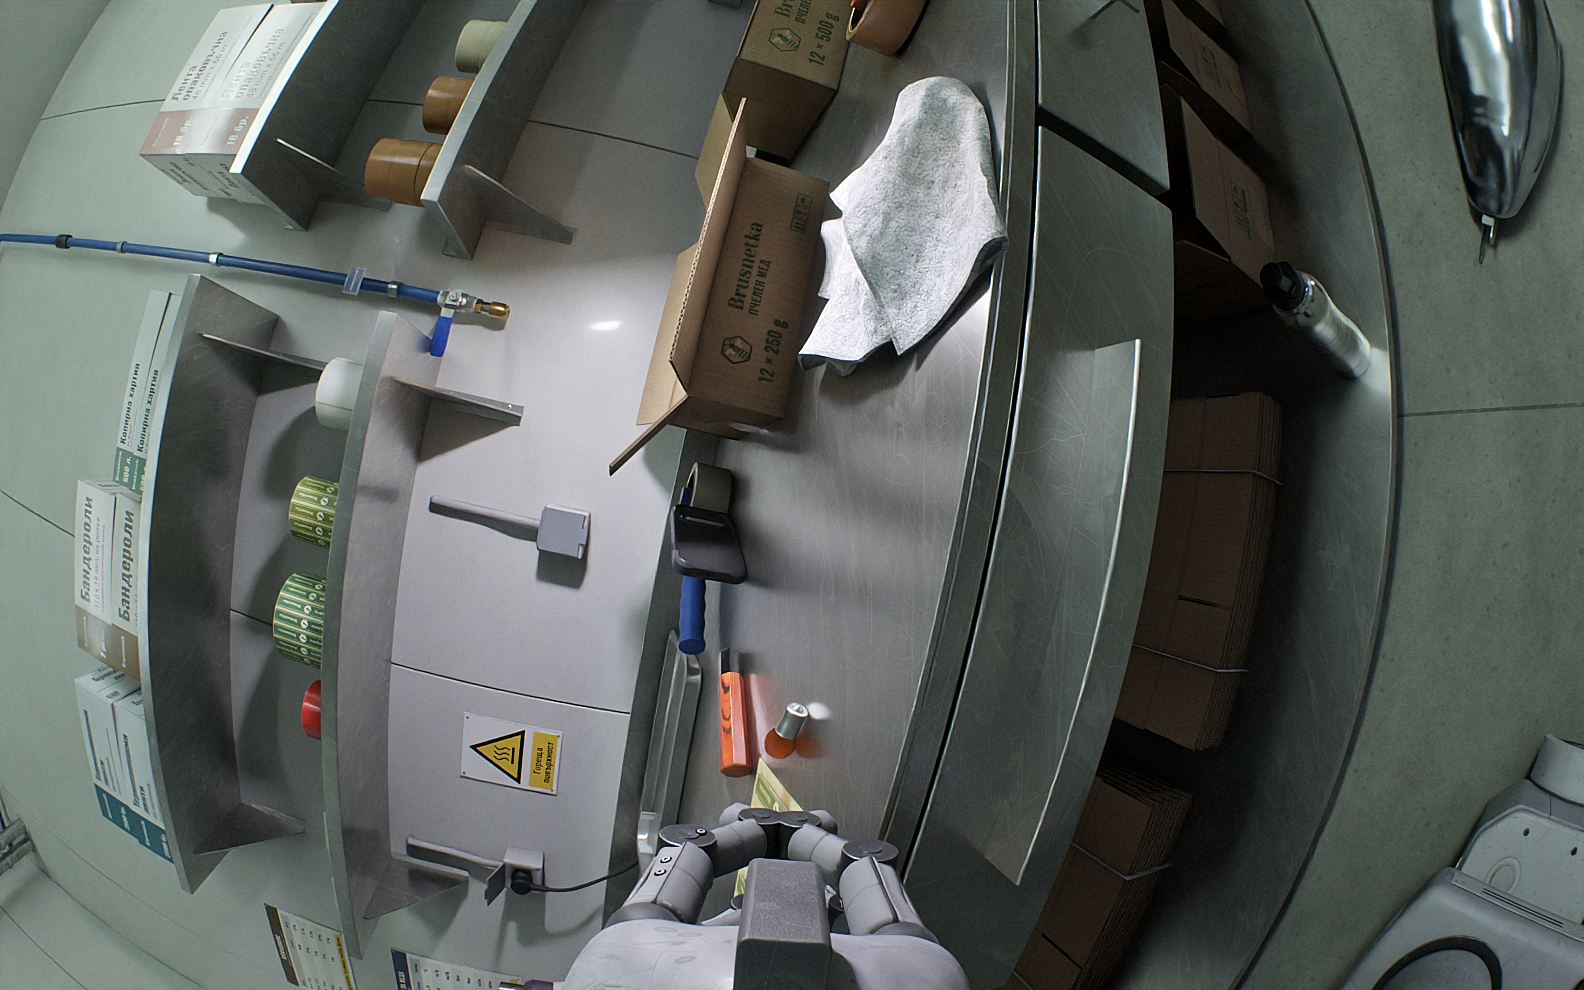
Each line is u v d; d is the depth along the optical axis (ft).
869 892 0.419
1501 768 0.867
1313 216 1.967
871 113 1.796
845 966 0.276
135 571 1.695
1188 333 2.815
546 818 2.959
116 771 1.456
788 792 1.257
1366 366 1.692
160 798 1.516
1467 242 1.361
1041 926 2.313
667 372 2.714
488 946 2.785
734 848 0.526
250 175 1.825
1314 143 1.896
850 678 1.112
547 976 2.885
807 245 2.085
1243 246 2.120
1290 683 1.830
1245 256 2.119
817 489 1.540
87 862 1.543
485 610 2.906
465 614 2.872
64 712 1.736
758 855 0.548
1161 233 1.065
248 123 1.759
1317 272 1.968
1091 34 1.042
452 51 2.766
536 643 2.983
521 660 2.956
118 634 1.619
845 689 1.120
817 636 1.320
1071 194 0.985
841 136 2.128
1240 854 1.733
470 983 2.703
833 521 1.385
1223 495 2.198
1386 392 1.593
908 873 0.883
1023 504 0.935
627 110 3.110
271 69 1.771
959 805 0.907
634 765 3.057
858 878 0.452
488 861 2.759
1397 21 1.383
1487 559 1.259
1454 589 1.420
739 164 1.916
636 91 3.122
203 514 2.088
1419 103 1.454
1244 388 2.401
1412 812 1.262
